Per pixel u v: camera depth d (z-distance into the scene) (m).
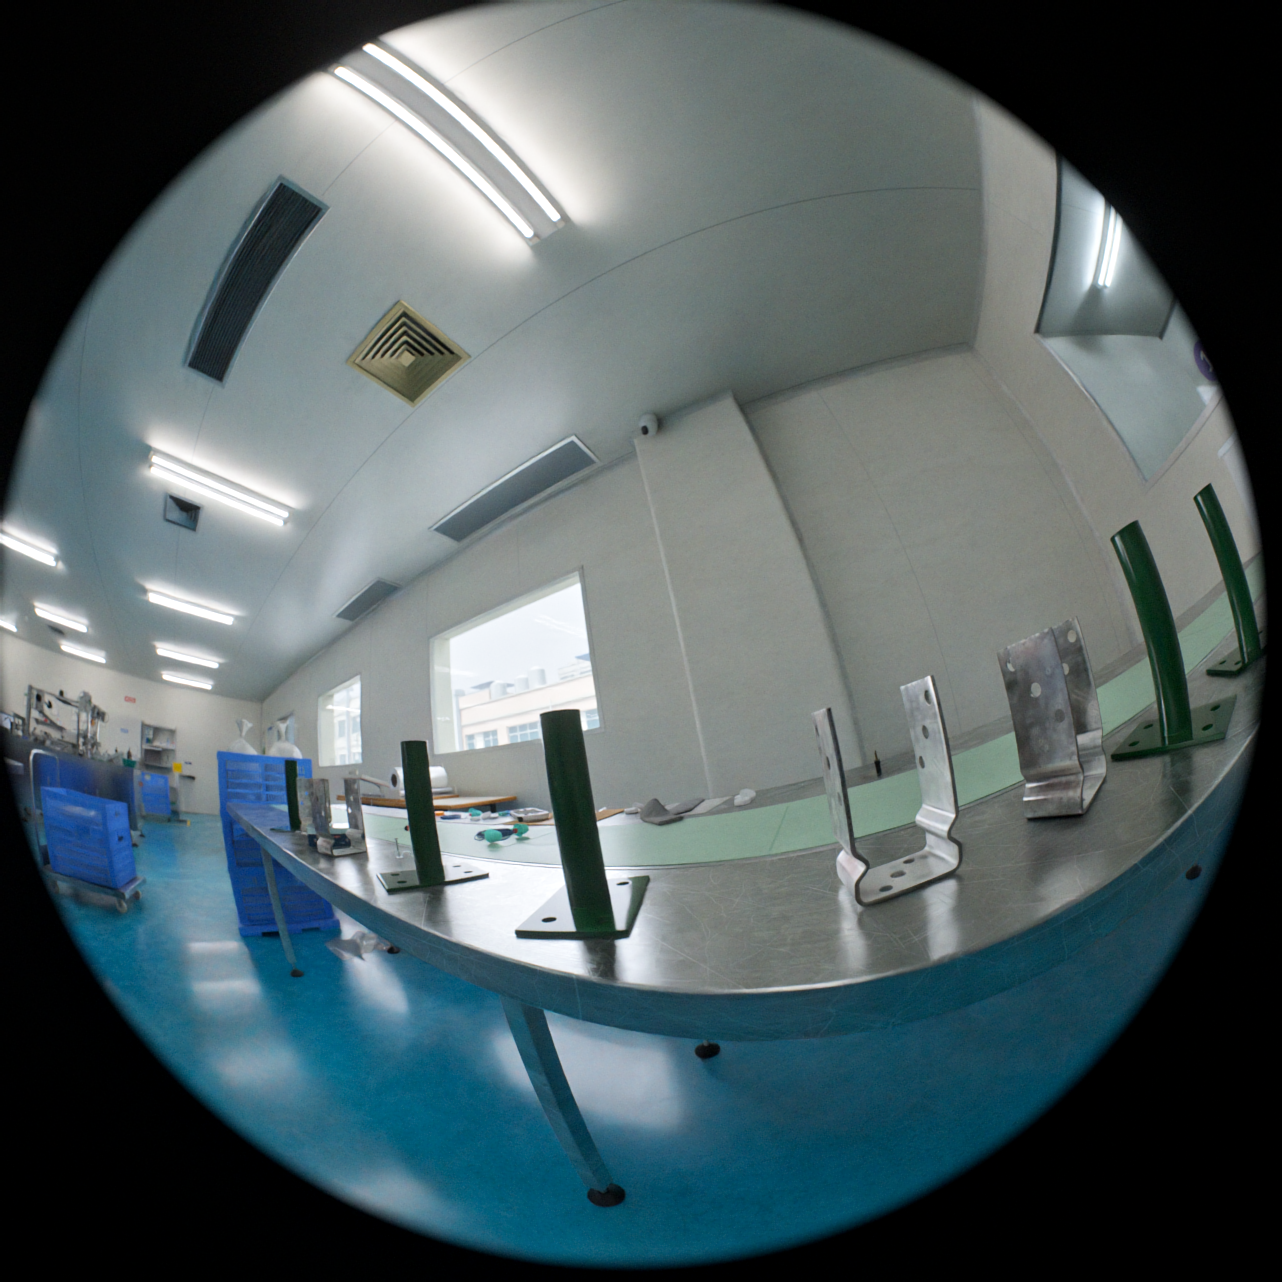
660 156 0.694
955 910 0.133
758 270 1.223
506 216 0.864
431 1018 0.765
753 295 1.362
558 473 2.463
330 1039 0.470
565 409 1.963
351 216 0.616
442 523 2.694
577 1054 0.655
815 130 0.476
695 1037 0.142
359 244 0.752
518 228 0.928
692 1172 0.191
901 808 0.370
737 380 1.899
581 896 0.308
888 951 0.130
